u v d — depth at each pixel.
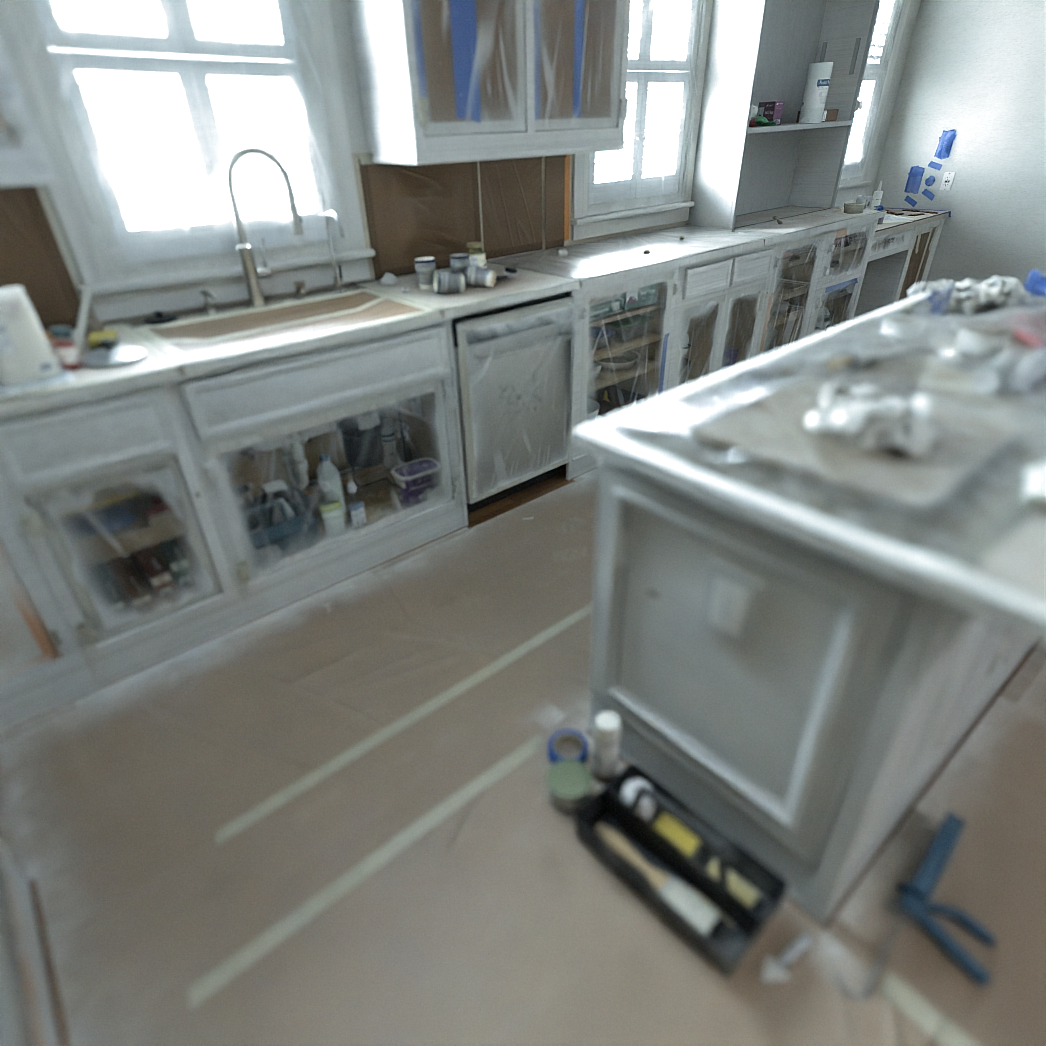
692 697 1.452
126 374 1.738
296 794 1.689
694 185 3.750
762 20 3.201
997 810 1.611
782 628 1.190
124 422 1.774
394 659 2.103
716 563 1.242
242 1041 1.248
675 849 1.449
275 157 2.254
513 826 1.595
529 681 2.006
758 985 1.300
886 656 1.045
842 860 1.276
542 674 2.030
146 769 1.773
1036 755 1.744
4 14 1.788
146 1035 1.263
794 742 1.270
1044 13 4.152
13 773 1.779
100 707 1.968
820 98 3.802
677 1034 1.235
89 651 1.973
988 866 1.495
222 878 1.512
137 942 1.404
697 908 1.398
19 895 1.416
